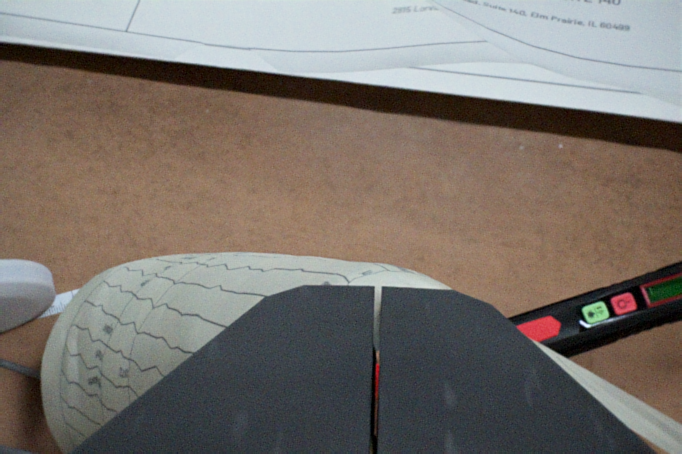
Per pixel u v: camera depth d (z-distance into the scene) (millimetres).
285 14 524
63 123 530
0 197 520
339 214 513
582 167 518
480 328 167
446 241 508
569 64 466
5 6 525
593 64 467
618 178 516
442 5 474
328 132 526
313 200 516
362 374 152
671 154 519
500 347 161
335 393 147
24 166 524
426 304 174
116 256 509
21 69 540
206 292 259
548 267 503
